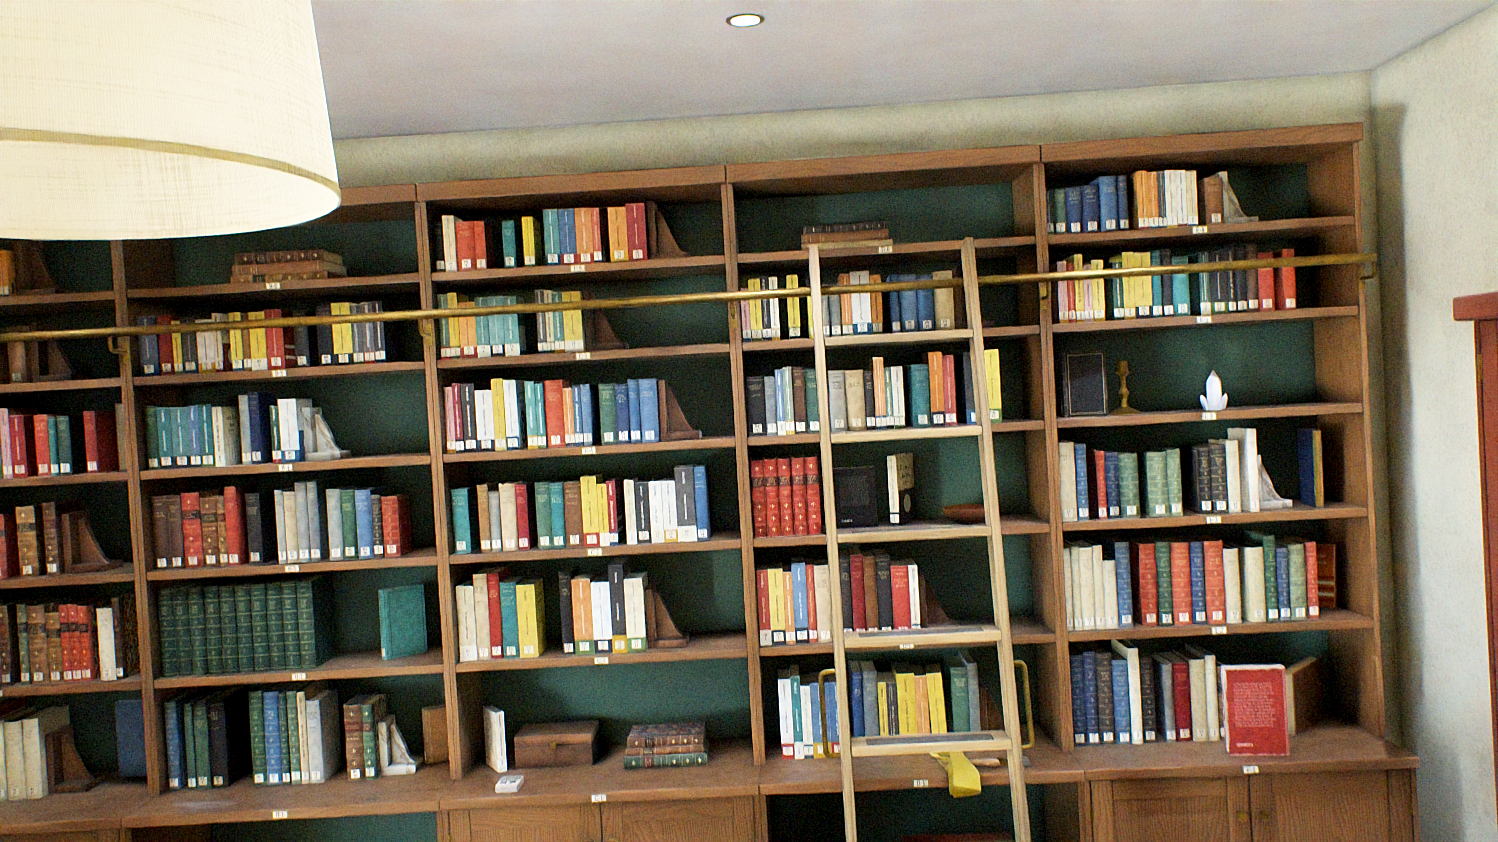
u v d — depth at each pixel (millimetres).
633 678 3616
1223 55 3227
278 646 3400
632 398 3352
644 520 3359
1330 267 3401
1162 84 3507
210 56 935
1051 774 3138
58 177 1269
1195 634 3290
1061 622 3296
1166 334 3541
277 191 1260
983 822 3596
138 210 1293
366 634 3637
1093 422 3283
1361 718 3374
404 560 3350
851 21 2731
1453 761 3290
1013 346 3556
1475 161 3032
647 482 3357
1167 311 3300
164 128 899
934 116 3557
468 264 3356
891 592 3351
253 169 1271
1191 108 3534
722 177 3261
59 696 3669
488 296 3598
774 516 3351
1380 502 3548
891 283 3201
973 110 3553
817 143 3569
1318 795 3143
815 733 3361
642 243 3340
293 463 3352
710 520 3596
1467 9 2949
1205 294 3296
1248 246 3290
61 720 3545
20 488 3656
